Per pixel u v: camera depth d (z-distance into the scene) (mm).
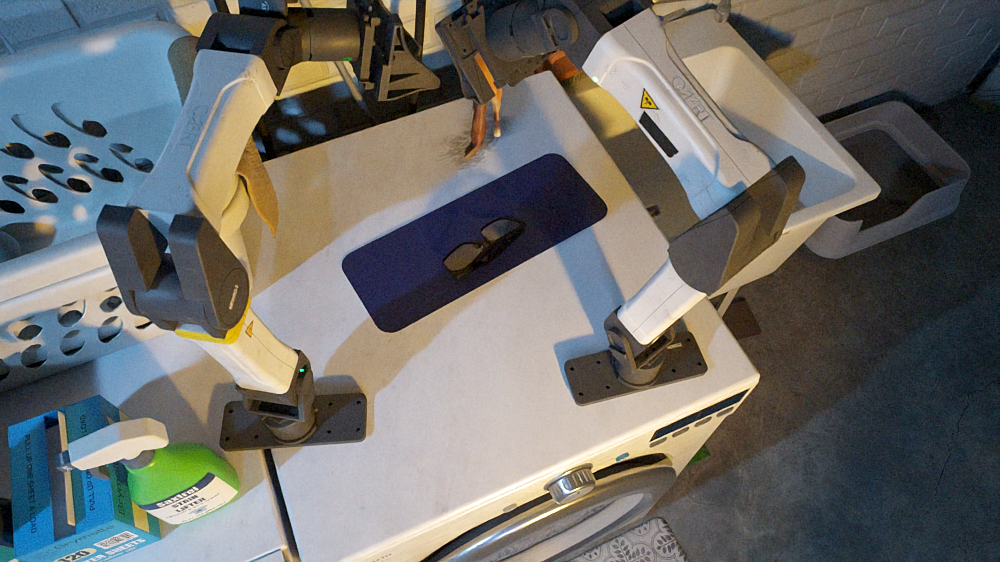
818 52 1980
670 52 596
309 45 740
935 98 2550
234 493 892
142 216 578
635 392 975
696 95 589
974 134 2515
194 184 583
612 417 959
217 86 626
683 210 1718
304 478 922
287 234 1128
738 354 1006
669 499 1861
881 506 1844
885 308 2152
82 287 787
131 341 1004
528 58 772
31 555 768
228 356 715
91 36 923
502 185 1171
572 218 1134
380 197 1164
